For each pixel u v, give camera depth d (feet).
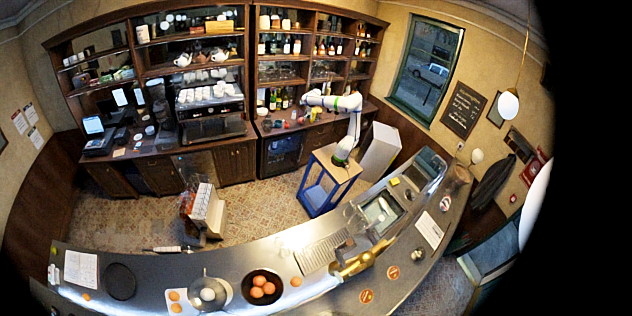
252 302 1.663
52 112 3.781
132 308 1.027
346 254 2.518
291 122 6.704
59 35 2.296
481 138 2.544
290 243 2.908
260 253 2.717
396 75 6.867
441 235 1.669
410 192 3.565
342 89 7.675
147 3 3.236
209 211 4.315
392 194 3.667
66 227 3.020
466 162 3.156
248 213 6.144
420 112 5.742
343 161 4.485
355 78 7.581
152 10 3.510
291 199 6.745
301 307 1.371
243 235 5.297
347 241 1.595
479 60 2.368
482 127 2.519
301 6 4.814
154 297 1.465
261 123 6.141
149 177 5.383
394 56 6.493
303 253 2.636
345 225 3.151
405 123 6.449
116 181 4.936
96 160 4.120
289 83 6.494
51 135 3.928
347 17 5.846
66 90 3.469
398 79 6.766
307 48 6.178
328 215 3.446
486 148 2.266
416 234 2.008
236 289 1.998
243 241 5.082
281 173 8.016
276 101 7.182
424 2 3.989
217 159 5.955
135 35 3.992
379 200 3.887
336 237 2.869
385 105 7.600
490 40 1.646
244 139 5.775
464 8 2.301
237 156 6.197
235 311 1.576
